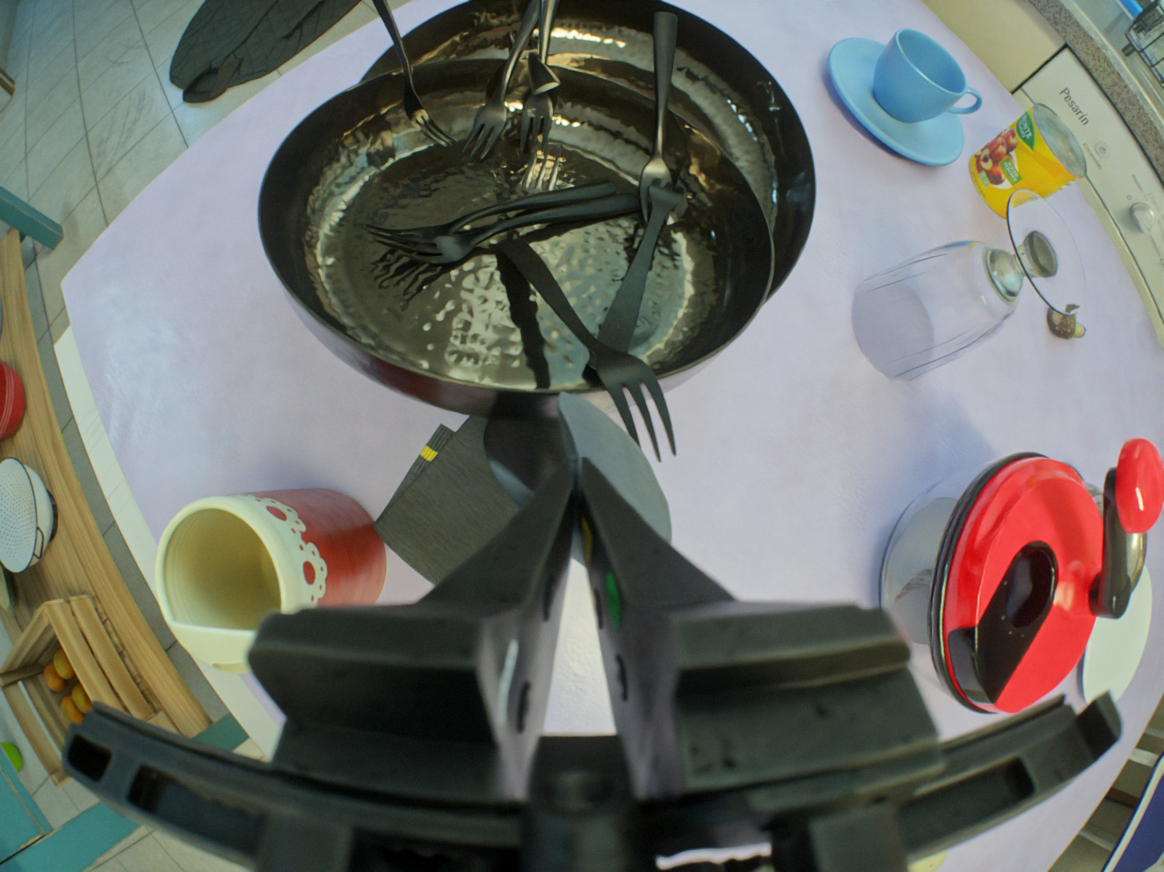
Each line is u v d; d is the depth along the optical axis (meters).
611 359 0.193
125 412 0.283
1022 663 0.203
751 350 0.325
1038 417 0.344
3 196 0.702
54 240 0.986
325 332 0.174
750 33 0.363
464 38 0.312
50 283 0.999
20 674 0.608
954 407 0.335
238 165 0.311
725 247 0.291
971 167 0.364
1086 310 0.369
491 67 0.287
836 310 0.334
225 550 0.229
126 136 1.072
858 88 0.354
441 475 0.296
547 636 0.090
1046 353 0.354
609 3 0.308
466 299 0.249
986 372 0.343
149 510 0.278
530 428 0.295
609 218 0.300
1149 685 0.334
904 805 0.052
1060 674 0.201
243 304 0.300
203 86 1.100
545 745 0.052
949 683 0.220
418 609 0.058
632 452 0.171
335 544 0.225
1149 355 0.380
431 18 0.279
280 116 0.318
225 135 0.313
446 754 0.053
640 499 0.161
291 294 0.171
